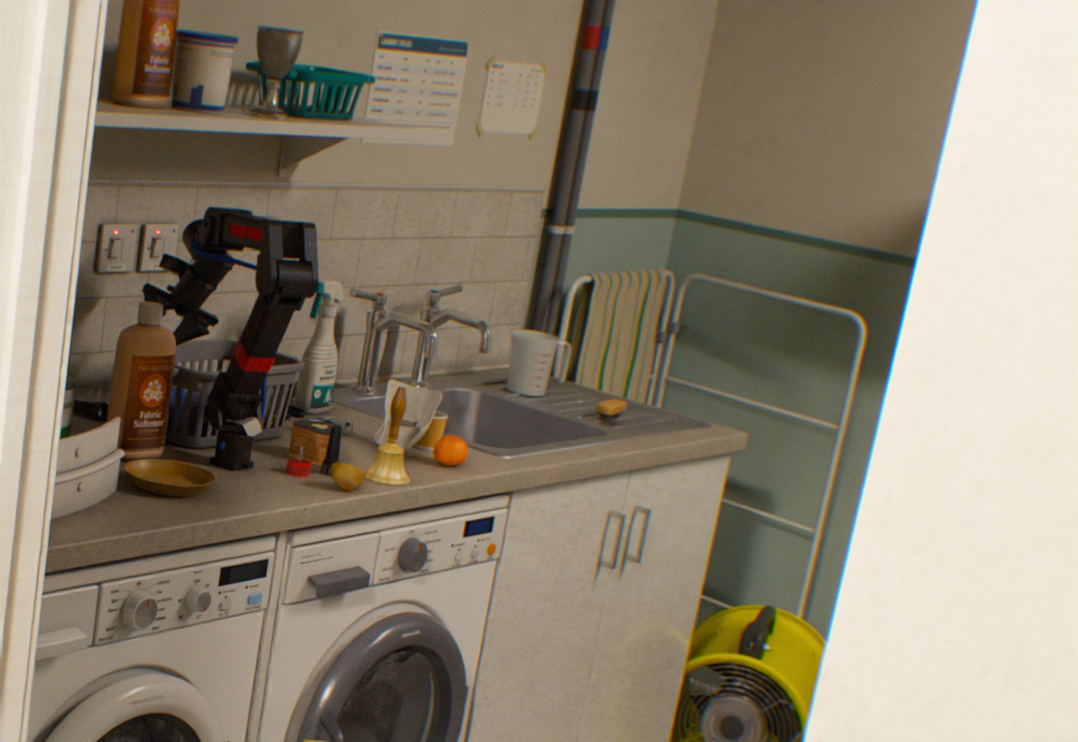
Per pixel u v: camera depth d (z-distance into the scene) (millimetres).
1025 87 948
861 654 1046
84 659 2770
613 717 3983
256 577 2988
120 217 3381
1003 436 969
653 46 4449
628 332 4519
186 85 3200
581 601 3748
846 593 1051
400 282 4009
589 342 4409
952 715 1002
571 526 3639
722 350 4689
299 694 3170
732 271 4646
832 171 4438
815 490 4558
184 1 3355
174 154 3445
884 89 4329
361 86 3466
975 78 969
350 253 3864
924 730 1017
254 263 3667
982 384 977
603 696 3925
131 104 3140
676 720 4414
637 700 4038
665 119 4577
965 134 976
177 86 3214
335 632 3192
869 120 4362
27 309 1715
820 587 4577
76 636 2705
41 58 1644
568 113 4283
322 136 3577
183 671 2938
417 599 3338
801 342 4540
